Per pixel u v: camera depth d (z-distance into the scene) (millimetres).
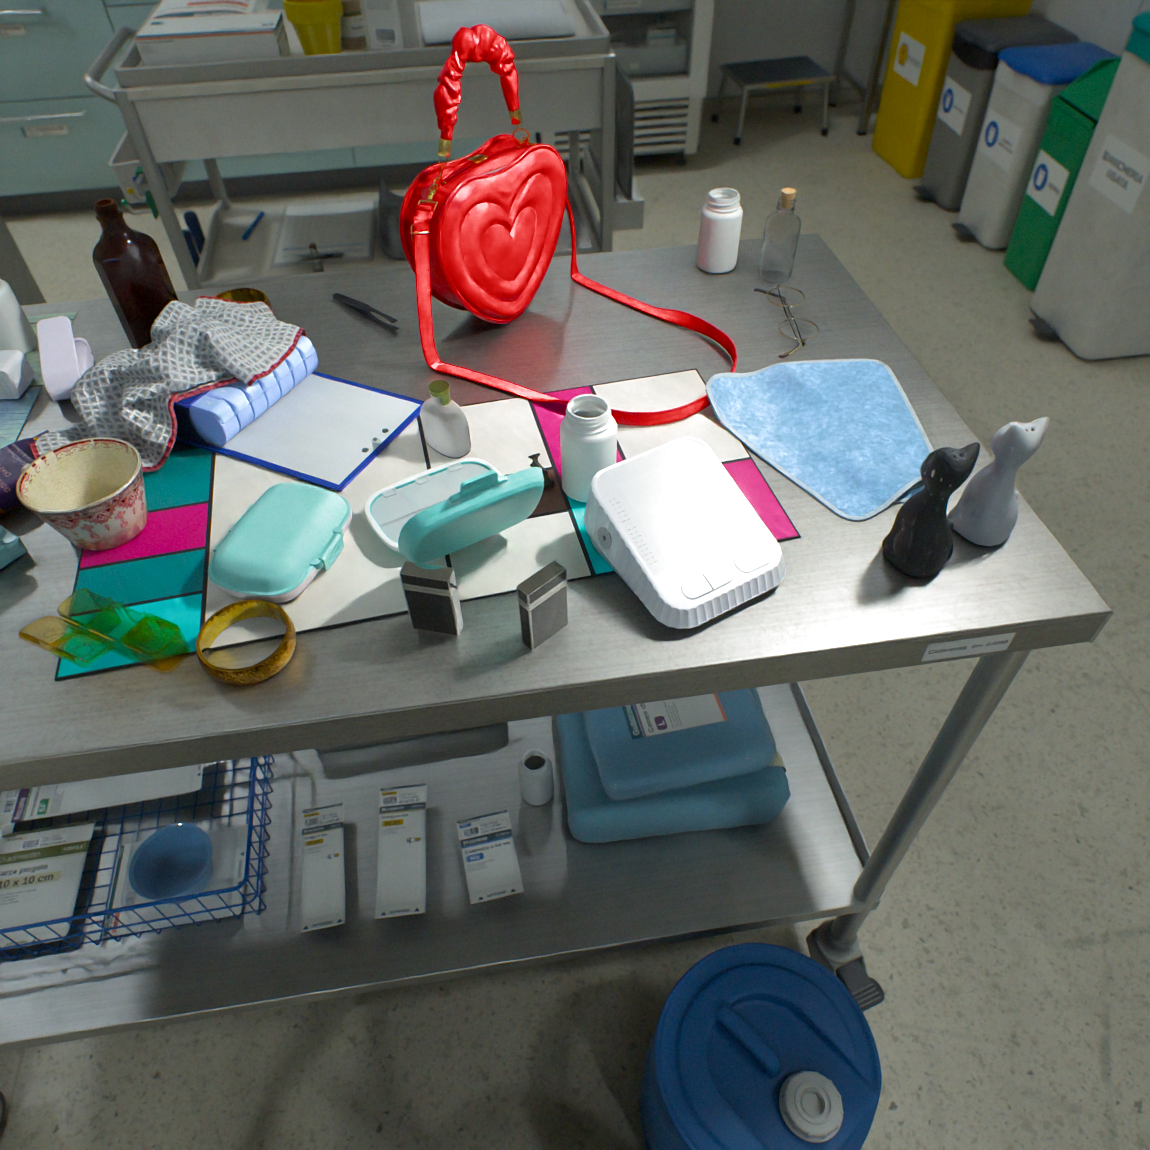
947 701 1665
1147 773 1550
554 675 616
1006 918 1378
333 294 991
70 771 597
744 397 838
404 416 826
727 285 996
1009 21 2835
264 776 1186
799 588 669
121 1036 1285
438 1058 1256
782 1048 969
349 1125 1200
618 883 1124
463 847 1132
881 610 652
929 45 3029
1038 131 2606
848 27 3652
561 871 1136
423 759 1258
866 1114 926
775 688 1331
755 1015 993
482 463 752
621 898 1110
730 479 681
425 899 1085
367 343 926
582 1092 1222
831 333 920
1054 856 1447
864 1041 966
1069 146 2448
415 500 743
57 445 773
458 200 798
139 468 691
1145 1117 1187
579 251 1859
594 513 664
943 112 3033
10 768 584
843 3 3635
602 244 1843
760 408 827
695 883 1121
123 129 3050
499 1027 1283
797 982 995
